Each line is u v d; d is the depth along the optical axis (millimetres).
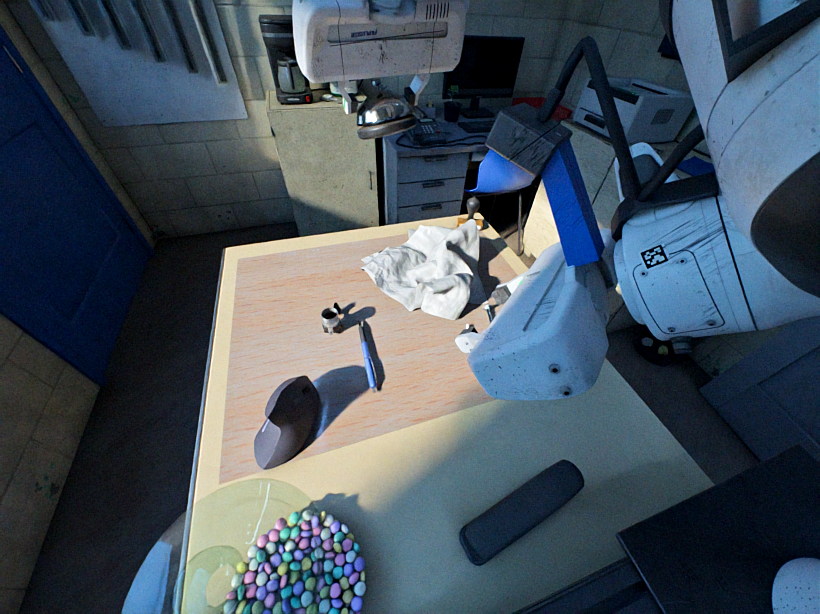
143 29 1401
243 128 1868
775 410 1236
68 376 1239
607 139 1473
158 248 2092
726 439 1374
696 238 162
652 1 1494
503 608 299
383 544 329
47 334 1171
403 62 368
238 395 435
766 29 84
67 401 1210
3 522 906
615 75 1749
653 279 176
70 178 1470
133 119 1664
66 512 1068
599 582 285
